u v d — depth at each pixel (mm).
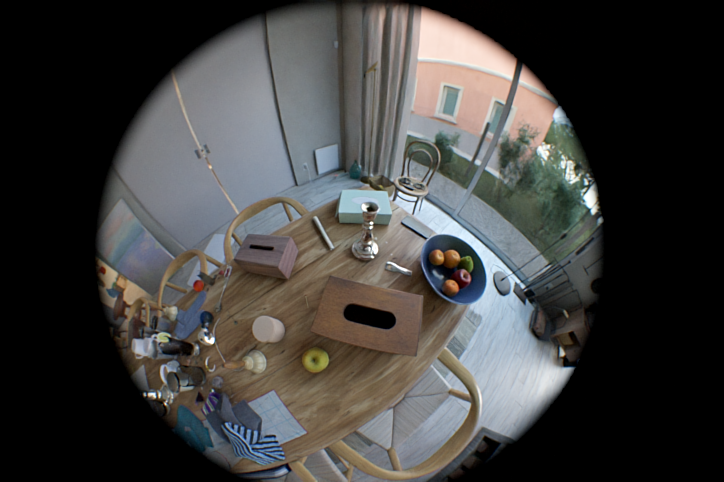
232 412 200
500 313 1035
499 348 834
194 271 1335
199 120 743
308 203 1987
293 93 1163
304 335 420
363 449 488
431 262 524
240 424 186
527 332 830
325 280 533
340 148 2234
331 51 875
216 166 1249
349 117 1703
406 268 556
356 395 312
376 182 2133
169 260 1169
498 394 563
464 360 854
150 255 911
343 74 1199
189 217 1324
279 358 371
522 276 1179
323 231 644
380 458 423
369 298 380
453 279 470
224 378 296
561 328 516
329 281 410
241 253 482
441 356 406
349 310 456
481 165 1117
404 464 352
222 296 478
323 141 1954
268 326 356
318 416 268
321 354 340
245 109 1019
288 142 1642
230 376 306
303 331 427
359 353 389
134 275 735
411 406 460
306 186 2256
